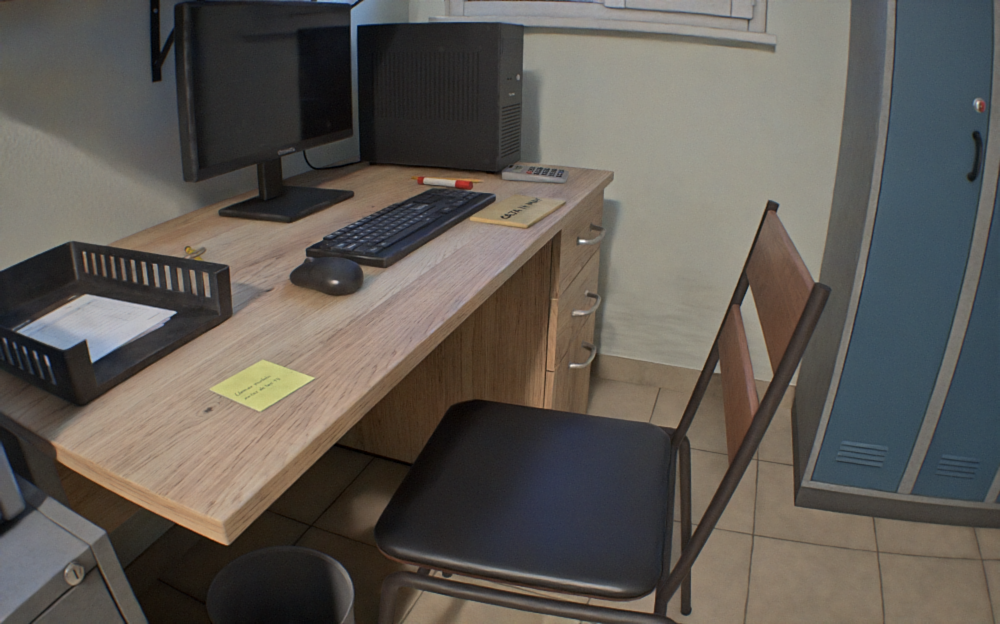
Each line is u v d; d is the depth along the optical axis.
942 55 1.046
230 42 1.007
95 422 0.537
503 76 1.468
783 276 0.694
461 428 1.038
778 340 0.642
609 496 0.887
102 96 0.982
